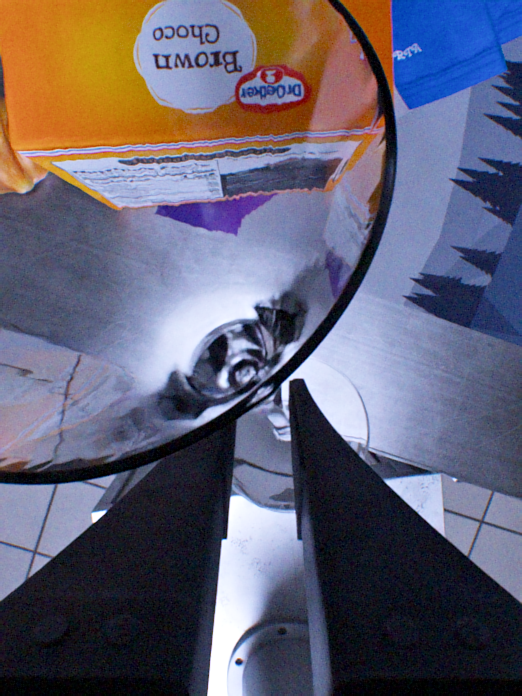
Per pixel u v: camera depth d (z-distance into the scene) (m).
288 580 0.559
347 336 0.405
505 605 0.076
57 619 0.072
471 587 0.079
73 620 0.073
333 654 0.070
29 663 0.067
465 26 0.373
